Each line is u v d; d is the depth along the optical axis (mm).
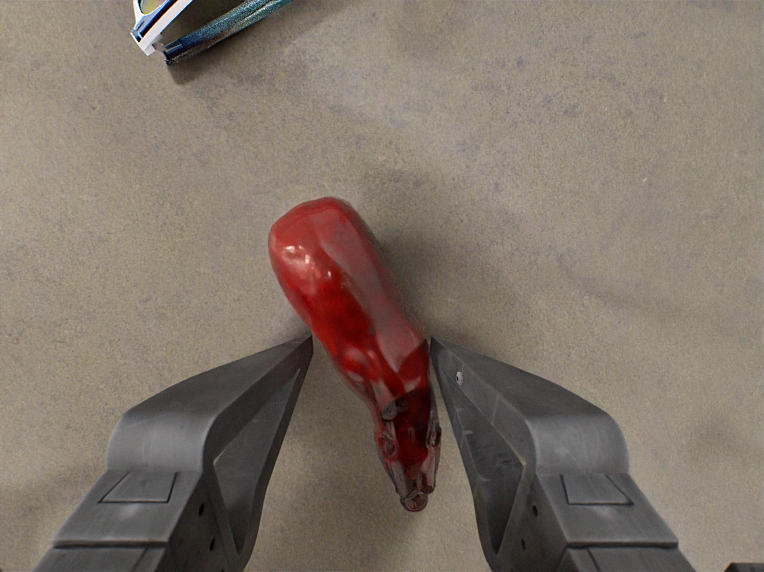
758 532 227
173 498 60
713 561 225
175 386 82
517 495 73
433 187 193
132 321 184
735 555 226
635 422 213
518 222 198
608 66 196
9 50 170
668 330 211
